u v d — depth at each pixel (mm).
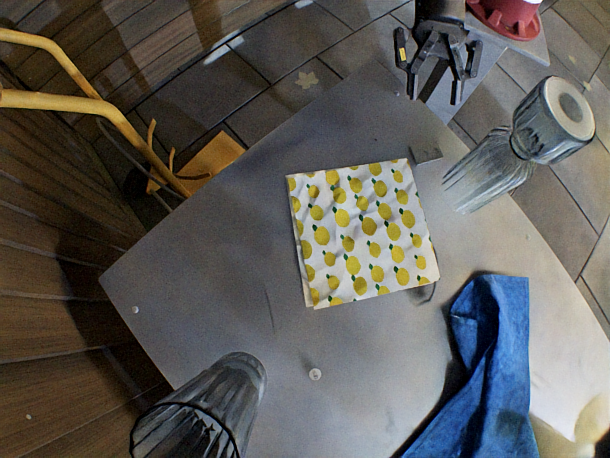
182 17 1291
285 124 497
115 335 545
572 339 421
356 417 406
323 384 416
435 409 406
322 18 1671
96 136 1505
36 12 778
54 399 297
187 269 449
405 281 443
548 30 1736
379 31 1654
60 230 629
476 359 408
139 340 427
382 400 410
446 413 398
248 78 1573
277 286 445
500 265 450
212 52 1621
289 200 470
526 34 517
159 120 1524
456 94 433
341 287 441
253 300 441
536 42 526
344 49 1618
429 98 877
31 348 317
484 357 402
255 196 472
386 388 414
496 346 392
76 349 405
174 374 417
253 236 459
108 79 1276
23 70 908
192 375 418
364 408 408
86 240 734
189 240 458
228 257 453
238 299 441
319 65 1592
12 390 248
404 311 437
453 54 406
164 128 1514
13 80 854
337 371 420
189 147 1492
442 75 772
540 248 456
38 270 451
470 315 430
